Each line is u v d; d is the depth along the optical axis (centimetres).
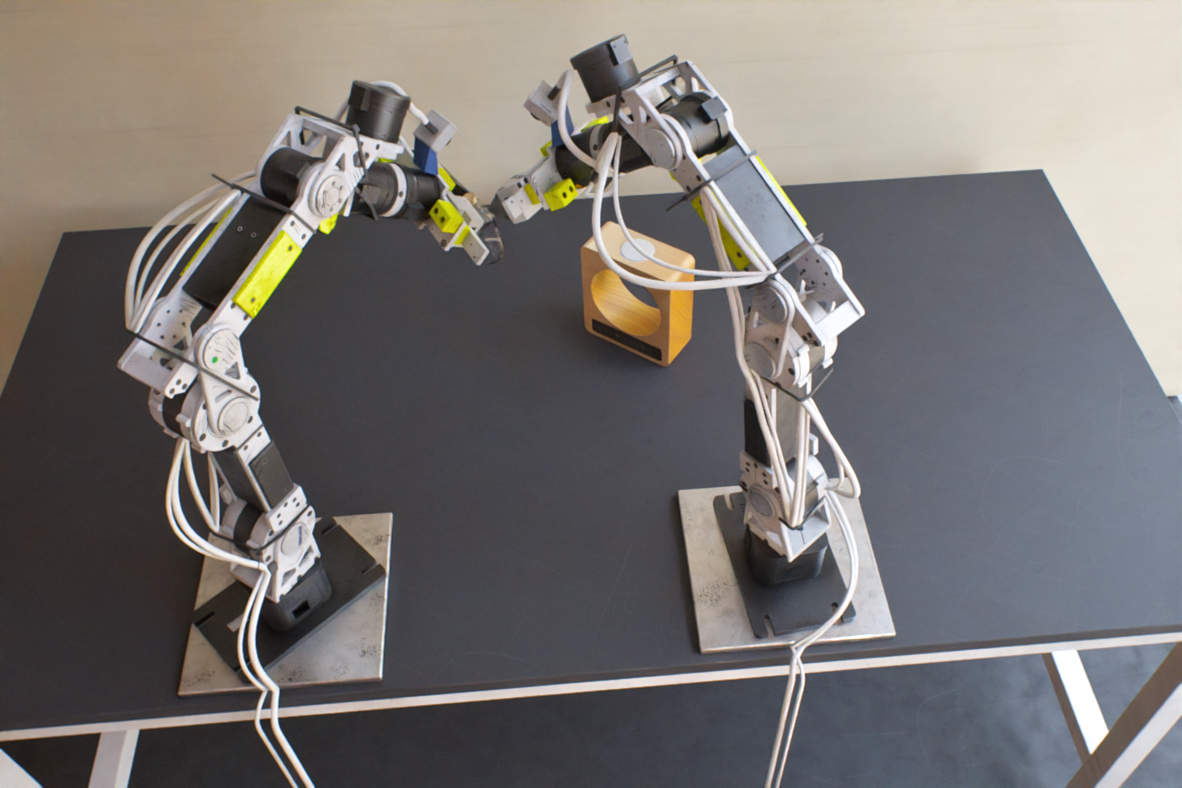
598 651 132.2
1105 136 198.2
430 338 167.2
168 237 110.9
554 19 172.3
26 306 209.1
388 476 150.0
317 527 142.0
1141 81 189.7
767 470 122.4
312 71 175.9
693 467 150.3
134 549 142.8
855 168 199.3
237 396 106.6
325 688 129.5
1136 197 209.9
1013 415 155.5
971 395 158.1
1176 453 150.6
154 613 136.5
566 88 110.3
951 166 200.7
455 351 165.4
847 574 137.4
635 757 203.0
